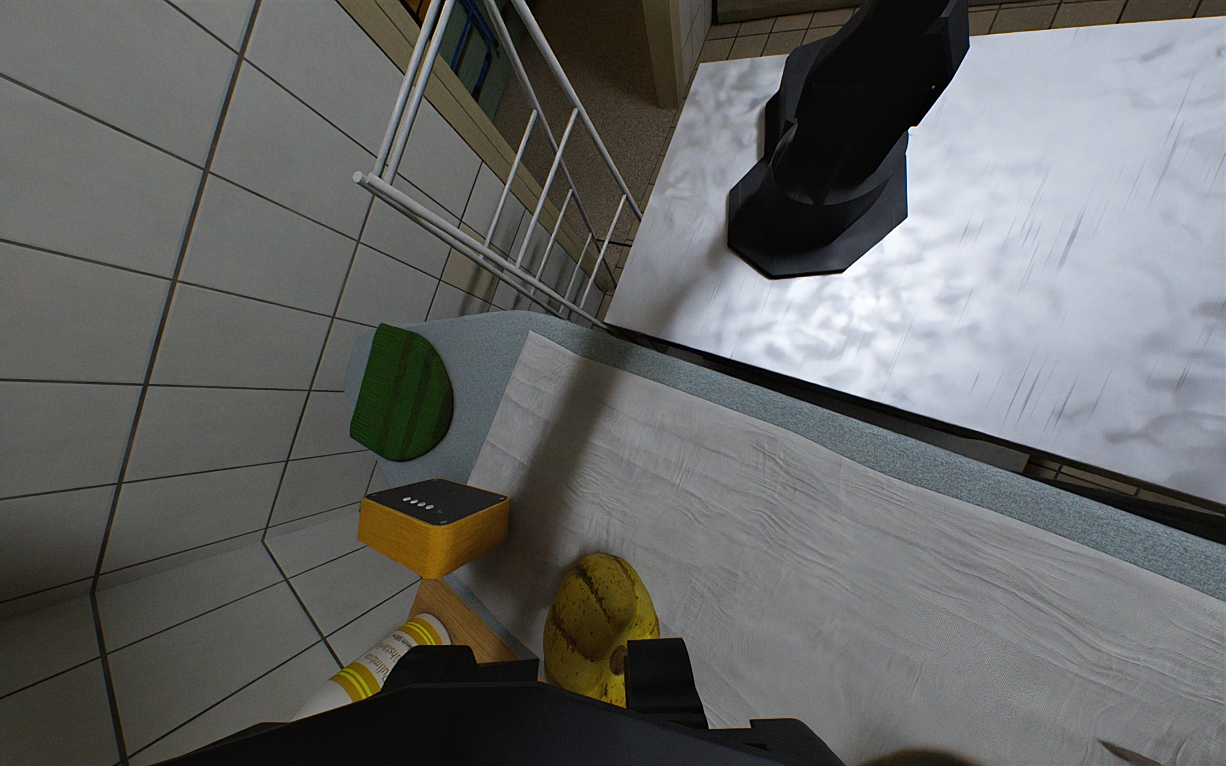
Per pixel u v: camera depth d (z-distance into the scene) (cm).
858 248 31.5
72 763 23.8
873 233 31.1
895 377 29.9
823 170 27.2
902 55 18.0
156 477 35.5
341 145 39.0
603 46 140.5
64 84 23.1
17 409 26.3
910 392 29.4
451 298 62.6
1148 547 14.8
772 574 21.2
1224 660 13.4
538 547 29.2
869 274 31.6
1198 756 13.4
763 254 35.2
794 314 34.1
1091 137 25.9
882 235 30.7
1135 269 24.2
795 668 20.1
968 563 17.3
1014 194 27.6
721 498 23.0
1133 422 23.5
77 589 33.1
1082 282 25.4
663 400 25.5
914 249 30.3
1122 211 24.8
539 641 28.1
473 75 149.9
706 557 23.0
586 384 28.6
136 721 27.0
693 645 22.8
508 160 61.7
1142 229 24.2
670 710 6.2
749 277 36.4
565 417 29.3
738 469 22.7
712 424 23.7
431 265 56.1
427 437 35.6
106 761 24.5
